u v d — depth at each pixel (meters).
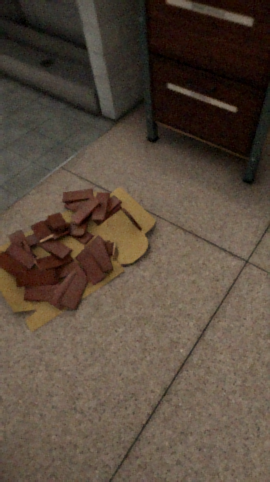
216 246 1.120
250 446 0.782
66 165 1.338
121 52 1.331
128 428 0.797
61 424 0.798
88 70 1.711
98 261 1.030
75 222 1.133
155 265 1.070
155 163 1.358
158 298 1.002
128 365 0.885
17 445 0.771
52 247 1.037
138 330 0.942
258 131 1.088
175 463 0.758
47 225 1.107
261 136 1.096
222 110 1.099
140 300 0.997
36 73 1.551
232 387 0.859
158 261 1.079
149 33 1.029
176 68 1.074
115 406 0.825
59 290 0.958
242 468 0.756
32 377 0.860
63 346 0.909
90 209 1.103
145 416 0.814
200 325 0.956
